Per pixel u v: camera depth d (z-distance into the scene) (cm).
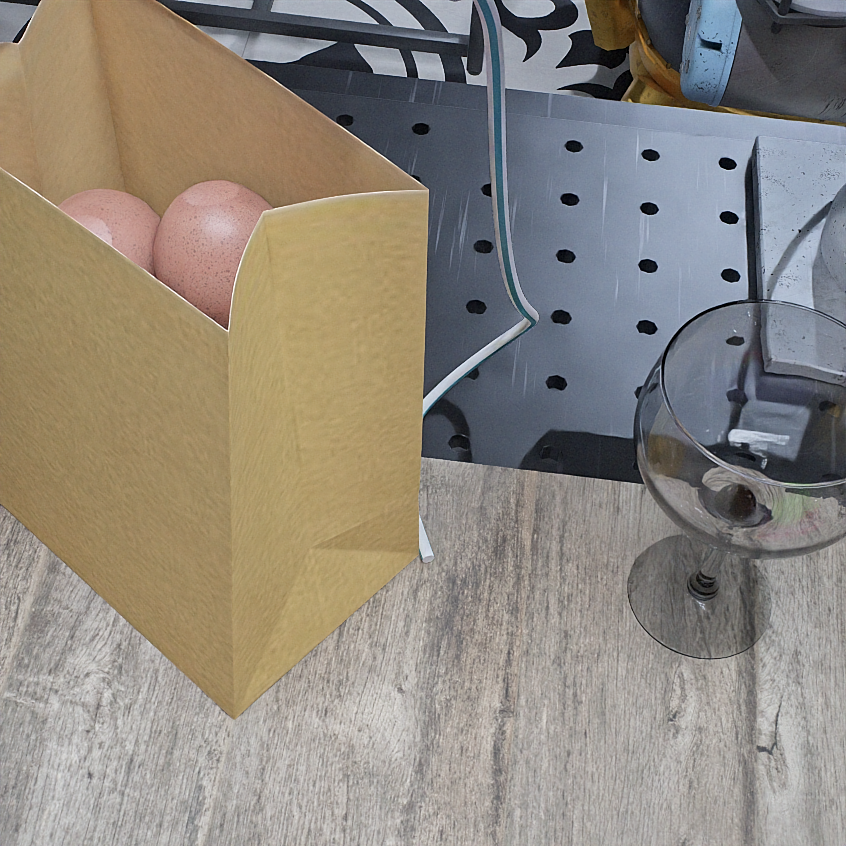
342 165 56.7
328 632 71.1
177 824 65.0
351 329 58.1
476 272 87.6
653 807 66.5
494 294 86.5
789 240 88.3
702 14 73.0
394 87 98.6
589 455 79.3
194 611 64.0
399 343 59.7
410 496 69.2
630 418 81.1
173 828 64.8
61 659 69.8
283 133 58.6
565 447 79.6
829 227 86.5
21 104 60.1
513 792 66.7
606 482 78.0
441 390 80.6
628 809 66.4
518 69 224.1
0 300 59.2
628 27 177.2
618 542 75.6
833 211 86.4
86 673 69.4
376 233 54.5
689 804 66.7
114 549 66.5
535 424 80.5
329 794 66.2
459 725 68.6
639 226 90.8
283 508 62.6
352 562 70.0
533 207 91.4
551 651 71.4
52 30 61.0
